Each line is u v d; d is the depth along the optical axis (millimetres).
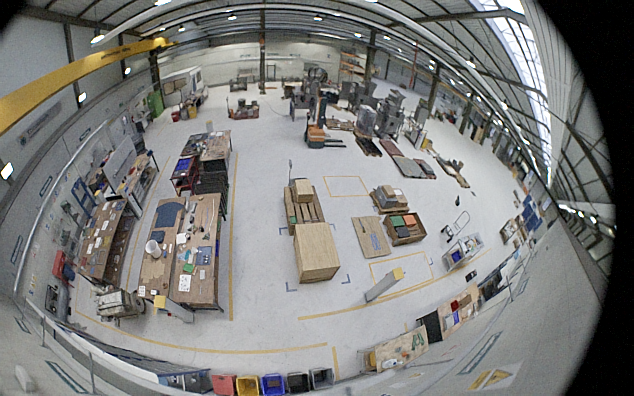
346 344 3143
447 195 5957
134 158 5276
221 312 3539
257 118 8694
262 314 3565
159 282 2934
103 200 4162
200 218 3837
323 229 3987
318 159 6628
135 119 7811
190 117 9073
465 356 827
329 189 5716
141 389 987
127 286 3588
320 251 3677
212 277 3092
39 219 1893
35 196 1648
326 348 3119
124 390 867
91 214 4933
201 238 3550
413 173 6319
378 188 5246
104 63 2546
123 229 4354
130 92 6599
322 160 6602
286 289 3906
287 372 2819
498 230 4828
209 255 3337
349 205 5353
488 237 4602
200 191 4604
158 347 2836
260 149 6925
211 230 3668
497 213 5602
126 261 4007
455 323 2267
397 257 4336
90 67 1940
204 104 10546
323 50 11577
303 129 8021
